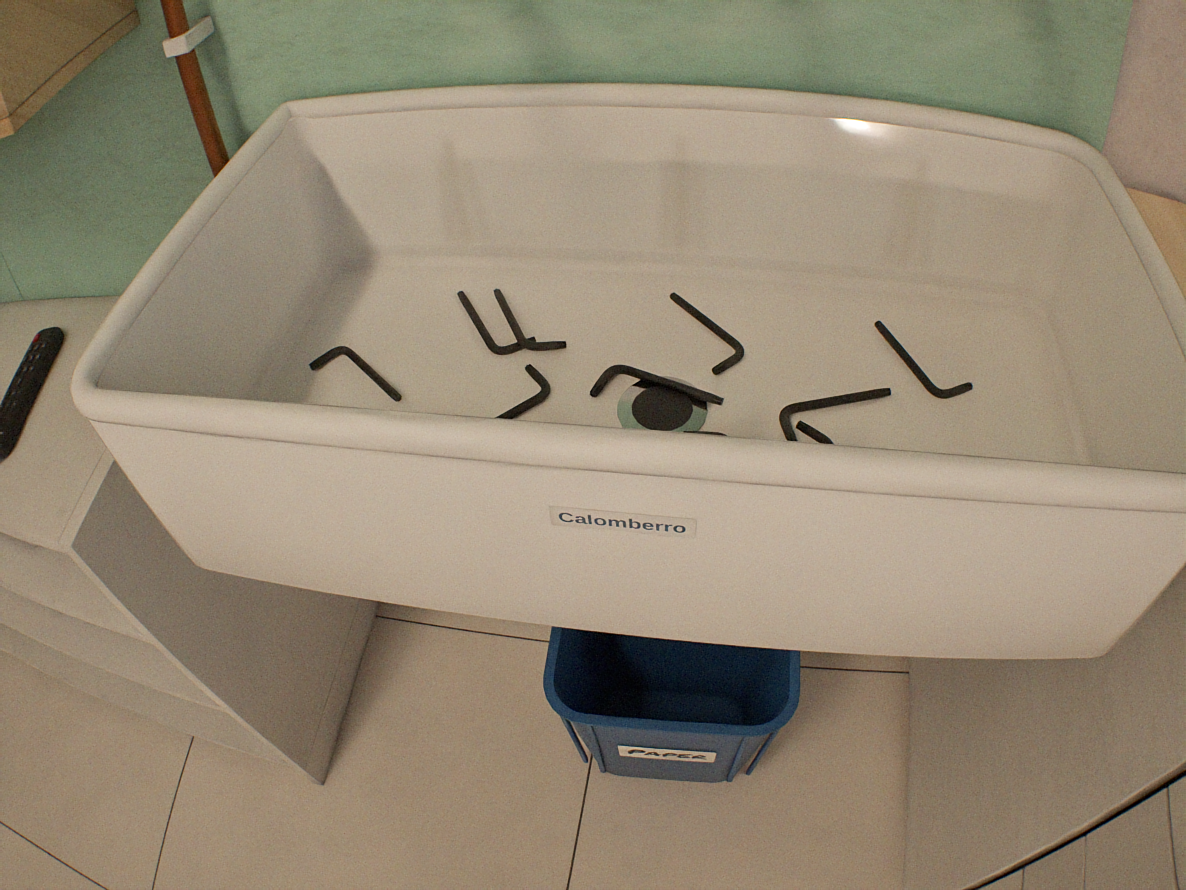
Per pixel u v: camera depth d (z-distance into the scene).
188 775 1.012
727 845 0.923
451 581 0.396
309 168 0.556
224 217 0.467
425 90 0.506
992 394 0.484
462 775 1.013
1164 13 0.378
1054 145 0.436
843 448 0.283
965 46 0.432
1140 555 0.289
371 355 0.552
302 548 0.400
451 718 1.070
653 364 0.523
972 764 0.715
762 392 0.500
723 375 0.512
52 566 0.740
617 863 0.920
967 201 0.489
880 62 0.458
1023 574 0.312
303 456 0.334
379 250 0.616
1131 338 0.381
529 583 0.383
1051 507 0.276
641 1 0.460
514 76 0.517
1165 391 0.337
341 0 0.482
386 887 0.908
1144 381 0.363
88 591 0.717
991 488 0.270
